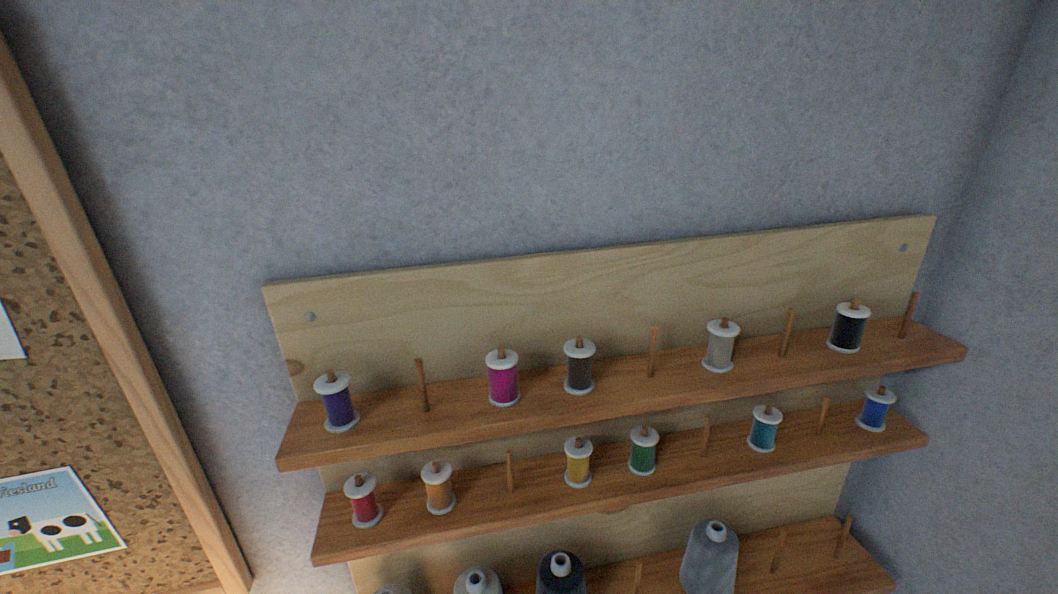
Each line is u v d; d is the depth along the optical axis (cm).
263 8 30.2
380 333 39.5
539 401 39.5
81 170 31.9
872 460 62.7
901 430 50.1
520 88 35.1
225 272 36.6
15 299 33.3
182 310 37.2
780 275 45.1
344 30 31.5
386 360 40.7
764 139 40.7
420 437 36.3
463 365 42.4
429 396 40.6
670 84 37.2
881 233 45.4
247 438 43.2
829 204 44.8
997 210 45.2
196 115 31.9
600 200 40.1
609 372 42.9
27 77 29.3
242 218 35.2
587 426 48.5
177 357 38.7
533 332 42.4
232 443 43.1
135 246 34.6
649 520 56.9
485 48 33.6
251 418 42.4
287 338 38.1
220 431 42.4
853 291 47.8
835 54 38.7
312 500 47.7
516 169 37.6
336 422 36.7
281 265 37.2
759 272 44.5
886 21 38.4
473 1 32.2
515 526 42.5
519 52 34.1
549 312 41.9
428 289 38.7
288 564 50.8
